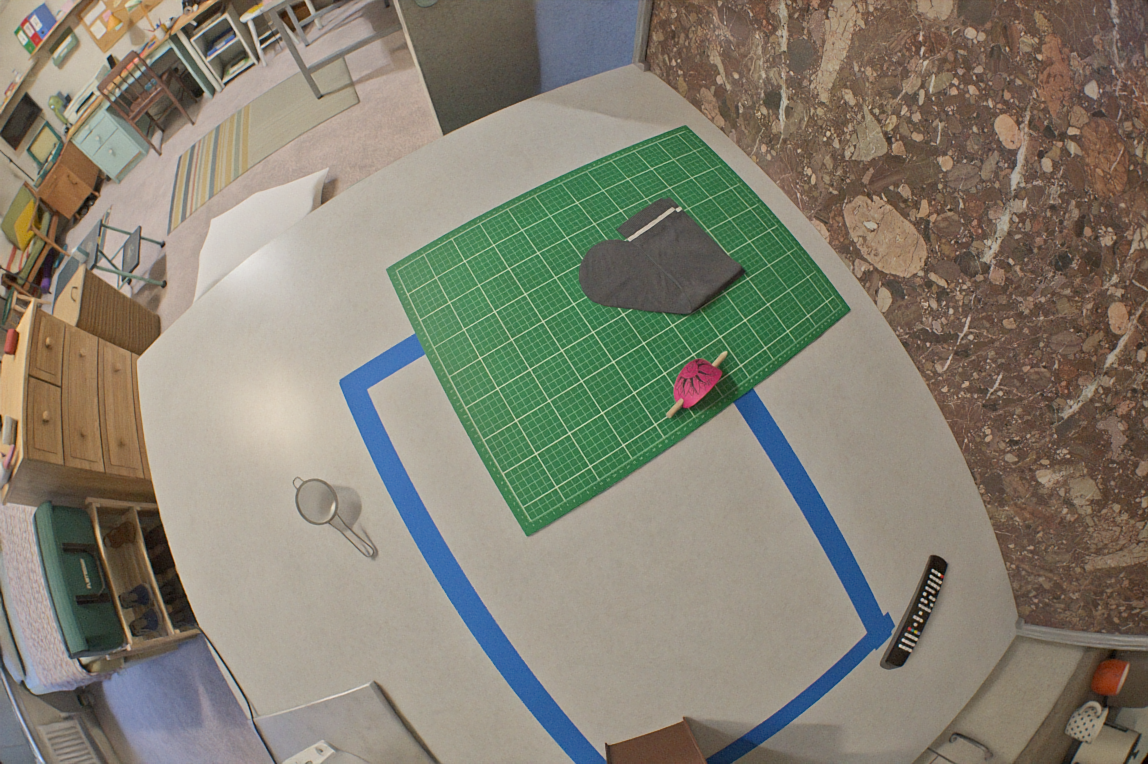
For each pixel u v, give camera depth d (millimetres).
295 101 1784
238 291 599
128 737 666
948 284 416
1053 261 241
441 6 571
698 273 575
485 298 577
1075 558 256
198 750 774
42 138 993
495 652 442
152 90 1453
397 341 563
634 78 726
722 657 433
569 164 651
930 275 441
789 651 428
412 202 636
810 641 430
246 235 1333
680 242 595
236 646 420
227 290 601
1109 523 192
